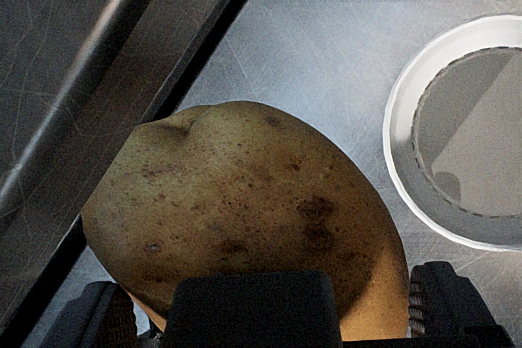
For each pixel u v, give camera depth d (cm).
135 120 12.6
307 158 20.6
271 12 53.2
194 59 57.4
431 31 50.6
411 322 22.5
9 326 60.1
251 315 13.4
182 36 12.1
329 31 52.3
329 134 52.7
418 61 45.1
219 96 54.4
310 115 52.9
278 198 19.7
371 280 20.9
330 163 21.0
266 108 21.5
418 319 21.5
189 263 19.2
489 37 46.2
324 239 20.0
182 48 12.4
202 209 19.3
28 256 12.4
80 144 11.3
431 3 50.5
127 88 11.5
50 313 58.7
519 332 50.3
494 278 50.5
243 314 13.4
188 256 19.2
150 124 22.1
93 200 20.2
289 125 21.1
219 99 54.5
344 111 52.3
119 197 19.7
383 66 51.5
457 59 47.8
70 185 12.0
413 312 21.9
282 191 19.8
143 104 12.5
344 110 52.3
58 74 10.3
